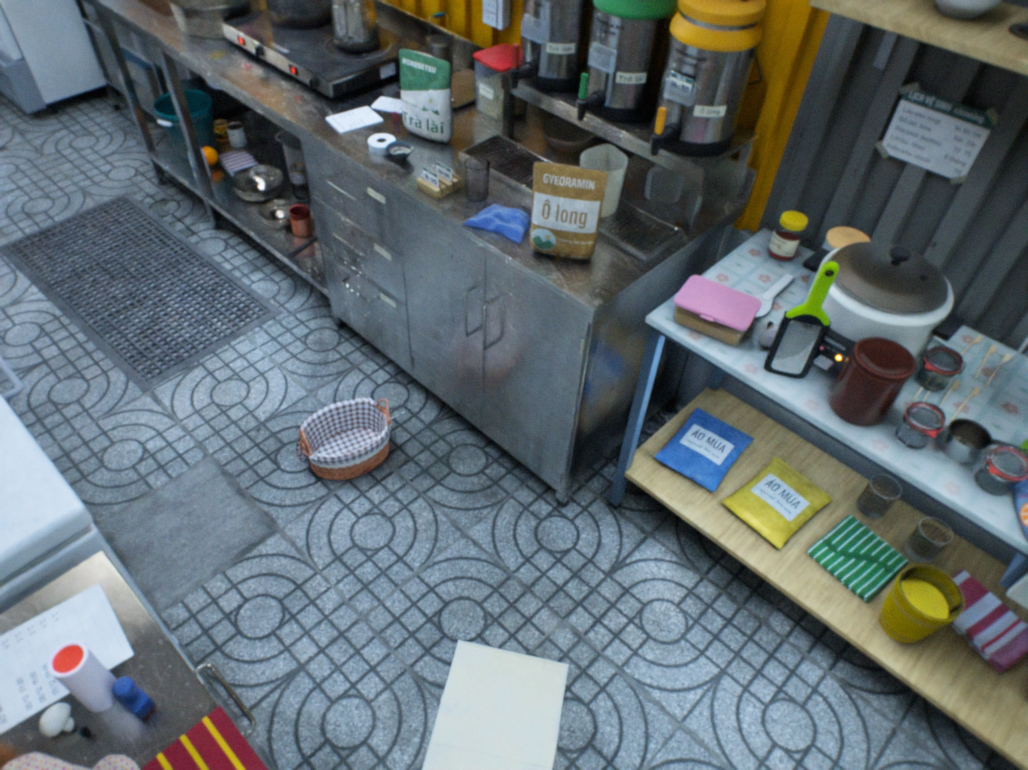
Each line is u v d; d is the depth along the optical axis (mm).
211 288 3001
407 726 1890
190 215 3345
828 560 1995
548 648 2036
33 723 1049
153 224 3284
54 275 3043
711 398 2399
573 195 1674
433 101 2056
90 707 1048
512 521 2305
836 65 1680
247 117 3606
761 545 2037
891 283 1506
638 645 2047
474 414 2387
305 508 2319
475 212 1929
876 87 1664
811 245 1984
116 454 2442
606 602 2131
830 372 1639
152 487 2358
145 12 2733
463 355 2237
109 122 3880
